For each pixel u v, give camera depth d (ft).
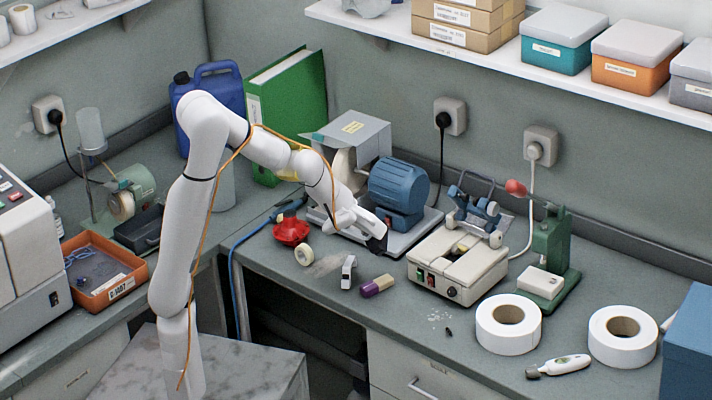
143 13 10.886
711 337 6.883
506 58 8.241
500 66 8.172
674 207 8.461
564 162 9.029
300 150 7.762
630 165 8.583
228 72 10.888
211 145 6.991
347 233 9.343
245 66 11.453
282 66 10.134
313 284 8.882
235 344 8.690
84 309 8.814
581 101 8.653
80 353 8.649
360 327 11.969
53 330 8.603
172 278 7.512
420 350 8.173
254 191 10.226
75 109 10.537
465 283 8.288
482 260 8.492
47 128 10.146
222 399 8.141
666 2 7.780
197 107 6.937
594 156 8.790
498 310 8.189
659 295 8.428
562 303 8.430
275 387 8.214
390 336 8.357
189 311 7.761
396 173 9.057
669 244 8.640
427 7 8.523
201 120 6.878
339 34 10.259
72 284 9.076
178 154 10.960
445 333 8.219
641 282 8.586
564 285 8.460
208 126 6.896
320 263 9.128
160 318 7.908
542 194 9.341
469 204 8.762
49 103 10.089
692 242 8.481
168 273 7.495
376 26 8.960
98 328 8.633
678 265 8.600
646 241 8.722
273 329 13.172
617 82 7.639
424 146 10.095
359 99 10.443
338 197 8.033
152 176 9.768
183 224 7.284
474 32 8.297
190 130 6.925
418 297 8.629
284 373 8.344
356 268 9.032
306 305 12.517
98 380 8.895
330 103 10.759
